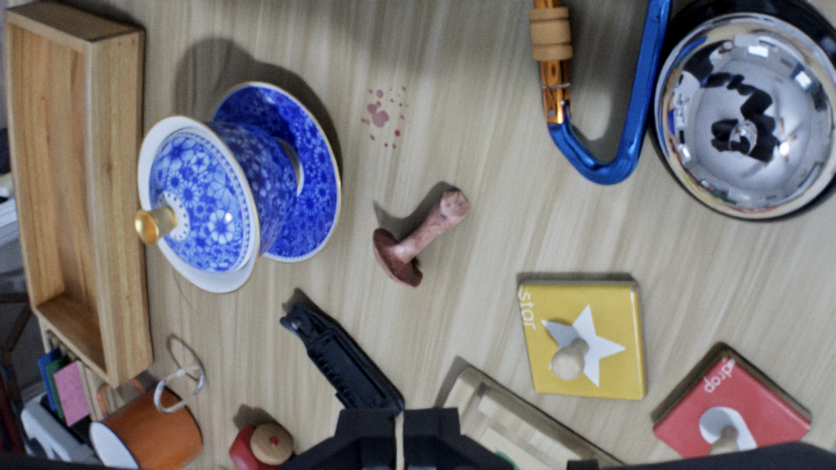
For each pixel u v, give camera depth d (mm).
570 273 336
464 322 382
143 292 545
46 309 602
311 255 399
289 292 452
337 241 412
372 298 413
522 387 376
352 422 169
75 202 557
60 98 519
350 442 159
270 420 520
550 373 349
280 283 453
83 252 579
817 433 287
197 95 436
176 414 574
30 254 576
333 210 381
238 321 495
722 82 214
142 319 555
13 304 2098
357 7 347
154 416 561
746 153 202
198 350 541
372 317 418
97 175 454
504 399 374
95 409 667
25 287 2128
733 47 213
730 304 295
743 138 201
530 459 383
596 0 281
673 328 315
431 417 171
